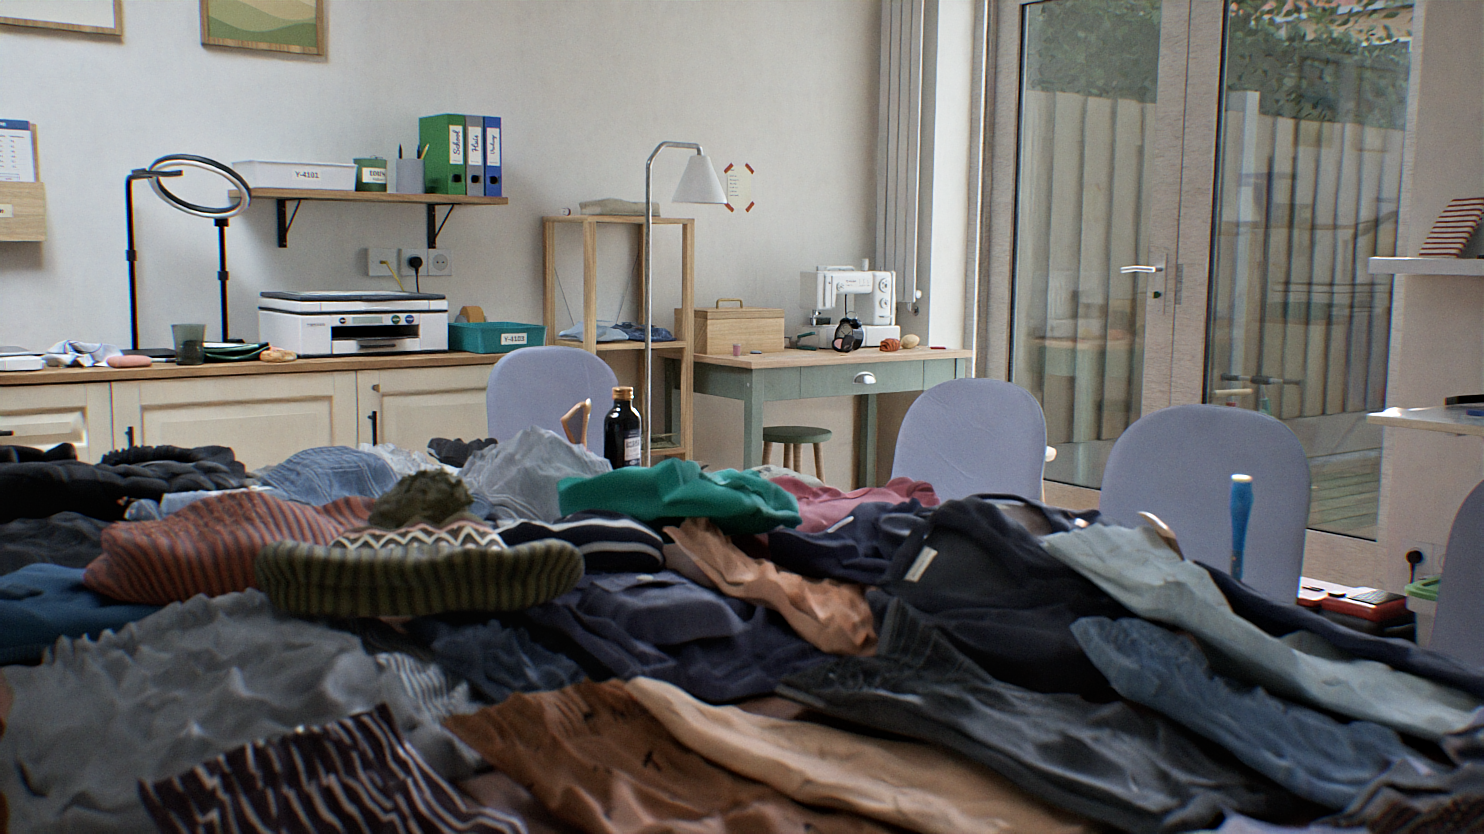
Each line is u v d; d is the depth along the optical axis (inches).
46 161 142.10
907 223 203.33
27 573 49.48
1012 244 203.91
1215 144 175.77
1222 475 98.61
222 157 152.28
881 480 214.86
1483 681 39.78
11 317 141.63
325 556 43.89
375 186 156.18
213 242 152.61
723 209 193.04
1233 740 35.99
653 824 30.27
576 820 32.20
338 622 46.92
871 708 38.15
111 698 37.96
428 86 165.53
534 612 45.94
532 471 64.59
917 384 190.28
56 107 142.15
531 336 155.95
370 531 50.40
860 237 208.65
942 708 37.66
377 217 163.40
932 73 200.82
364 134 161.47
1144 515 47.87
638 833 30.19
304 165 149.55
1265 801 33.73
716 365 179.74
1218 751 38.75
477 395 152.05
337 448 73.09
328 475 69.87
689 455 179.34
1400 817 27.19
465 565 43.56
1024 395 113.93
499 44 170.44
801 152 200.26
